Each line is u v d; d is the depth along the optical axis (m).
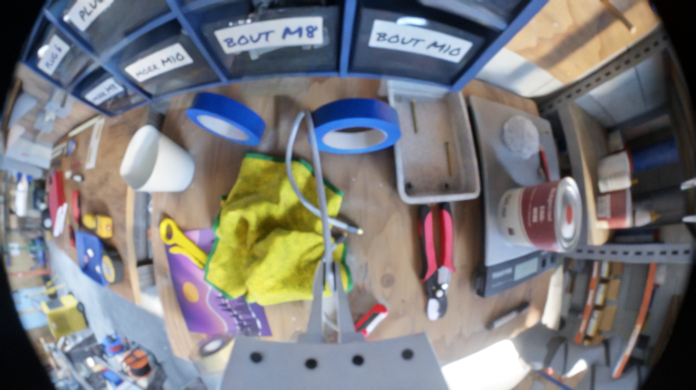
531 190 0.219
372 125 0.210
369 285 0.283
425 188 0.308
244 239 0.242
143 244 0.320
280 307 0.266
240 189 0.261
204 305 0.250
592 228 0.254
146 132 0.195
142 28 0.053
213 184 0.282
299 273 0.236
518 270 0.274
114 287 0.217
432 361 0.065
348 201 0.298
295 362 0.065
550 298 0.400
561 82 0.257
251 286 0.199
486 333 0.284
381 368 0.064
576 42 0.135
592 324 0.315
